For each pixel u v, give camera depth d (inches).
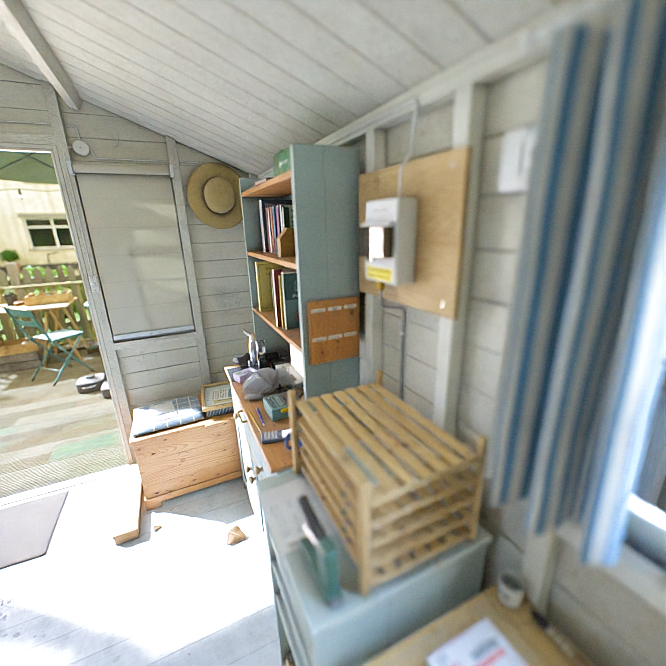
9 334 169.18
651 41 15.13
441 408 35.50
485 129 27.94
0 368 154.73
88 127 70.05
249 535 70.07
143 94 55.35
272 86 39.95
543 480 21.71
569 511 24.05
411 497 26.81
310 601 26.42
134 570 63.54
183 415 77.61
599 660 26.14
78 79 58.04
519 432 23.72
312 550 29.25
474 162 28.43
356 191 43.12
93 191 71.33
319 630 24.57
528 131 23.55
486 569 35.72
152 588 60.27
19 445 102.21
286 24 29.12
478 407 33.25
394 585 27.41
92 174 70.54
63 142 67.72
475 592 33.77
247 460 70.35
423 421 33.39
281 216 54.87
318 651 25.87
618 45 15.08
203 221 81.53
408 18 24.55
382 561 26.29
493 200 28.25
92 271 75.27
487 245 29.45
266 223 63.13
